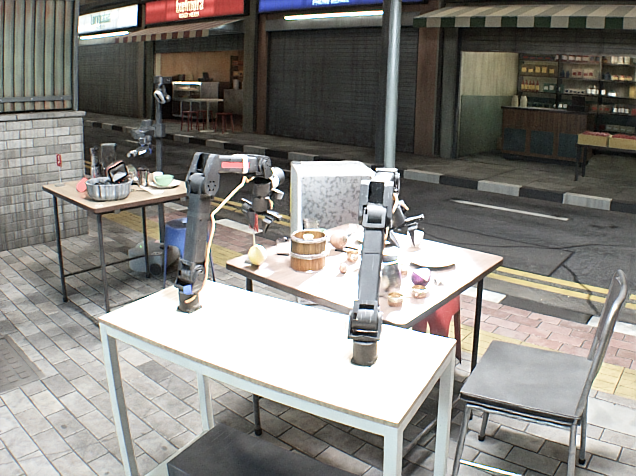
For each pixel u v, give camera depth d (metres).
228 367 1.171
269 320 1.438
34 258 3.588
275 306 1.533
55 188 2.782
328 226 3.231
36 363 2.229
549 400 1.561
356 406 1.064
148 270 3.467
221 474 1.416
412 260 1.956
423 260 2.005
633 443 1.996
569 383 1.660
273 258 1.939
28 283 3.132
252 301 1.554
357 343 1.230
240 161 1.585
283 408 2.177
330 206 3.217
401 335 1.404
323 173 3.173
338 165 3.475
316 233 1.919
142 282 3.397
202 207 1.454
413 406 1.099
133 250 3.554
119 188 2.588
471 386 1.638
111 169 2.588
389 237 1.657
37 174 3.857
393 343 1.356
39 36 3.818
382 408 1.063
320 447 1.940
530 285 3.799
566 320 3.219
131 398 2.098
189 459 1.460
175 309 1.446
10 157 3.641
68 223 4.134
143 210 3.402
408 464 1.878
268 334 1.355
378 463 1.871
